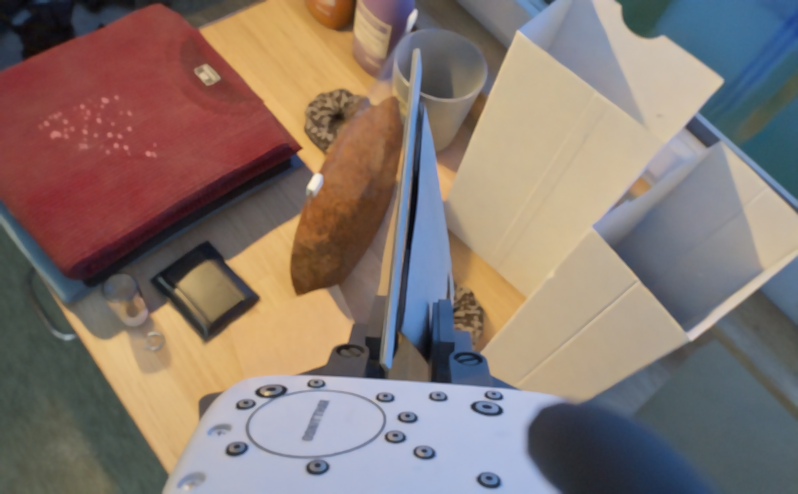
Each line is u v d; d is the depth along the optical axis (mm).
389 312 186
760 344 771
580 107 574
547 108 602
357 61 966
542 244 739
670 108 640
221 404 158
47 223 686
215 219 817
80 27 1247
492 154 701
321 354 685
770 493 904
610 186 610
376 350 210
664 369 816
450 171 907
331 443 139
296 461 132
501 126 663
